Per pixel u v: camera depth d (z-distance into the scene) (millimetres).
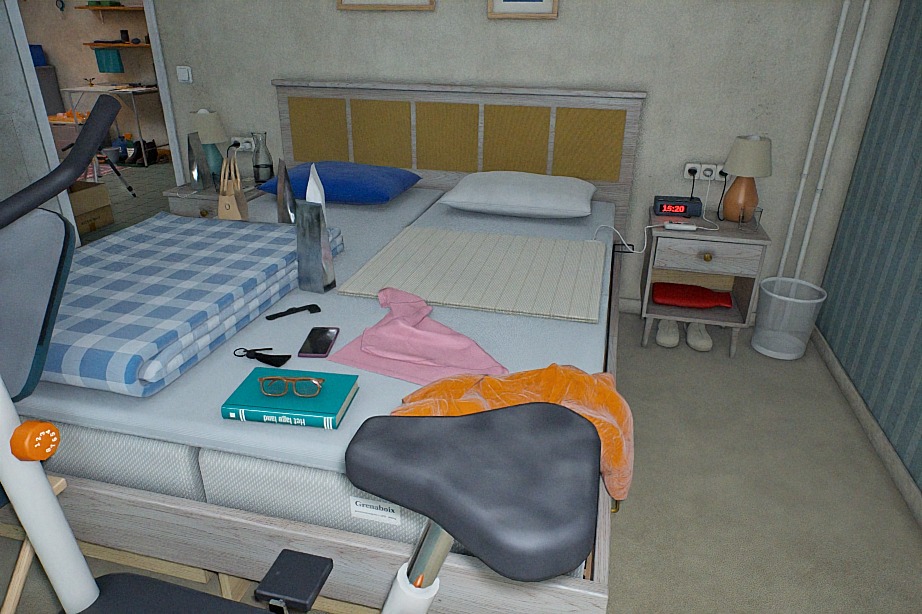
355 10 2796
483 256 2062
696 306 2664
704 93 2592
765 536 1723
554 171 2810
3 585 1548
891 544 1702
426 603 715
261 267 1704
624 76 2639
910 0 2225
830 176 2605
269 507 1245
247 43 2981
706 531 1738
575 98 2664
